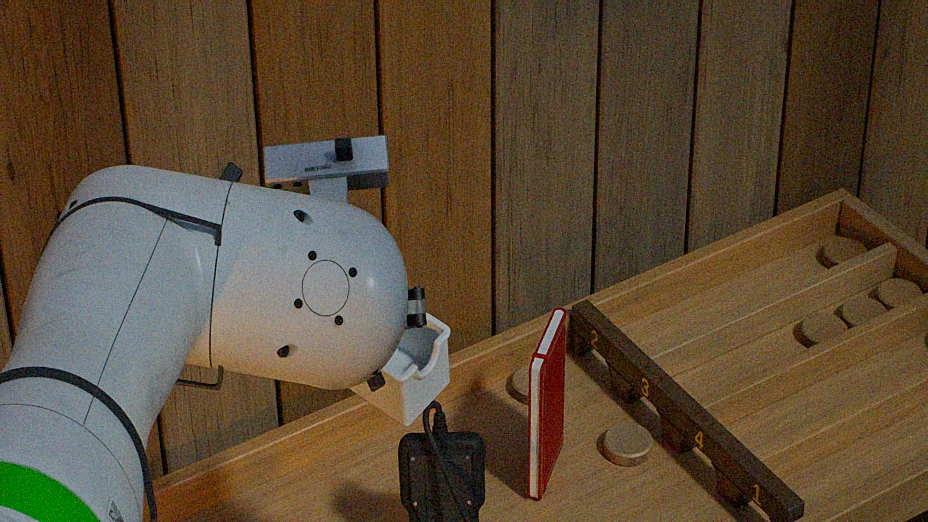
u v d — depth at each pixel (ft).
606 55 6.530
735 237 7.066
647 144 6.831
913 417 6.483
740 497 6.138
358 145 4.411
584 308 6.684
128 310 3.556
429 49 6.107
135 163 5.710
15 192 5.528
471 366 6.577
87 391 3.255
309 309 3.847
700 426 6.197
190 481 6.127
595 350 6.797
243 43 5.720
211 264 3.835
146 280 3.643
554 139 6.575
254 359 3.921
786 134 7.206
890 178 7.656
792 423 6.473
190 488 6.140
